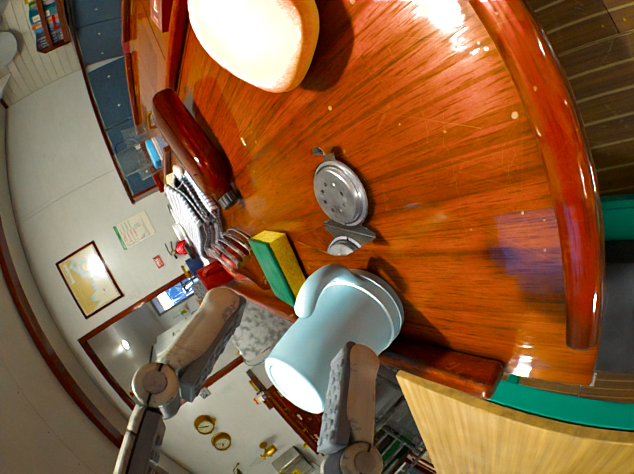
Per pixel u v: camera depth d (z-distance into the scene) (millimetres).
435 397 290
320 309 200
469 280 153
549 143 65
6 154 1255
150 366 55
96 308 1619
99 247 1692
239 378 2138
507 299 135
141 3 355
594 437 107
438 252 164
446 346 199
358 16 120
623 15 178
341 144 184
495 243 128
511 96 88
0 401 471
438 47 100
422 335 218
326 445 60
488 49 84
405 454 2341
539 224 103
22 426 518
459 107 109
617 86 308
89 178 1676
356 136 170
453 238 149
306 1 114
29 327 1031
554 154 65
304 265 337
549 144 65
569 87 66
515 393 222
